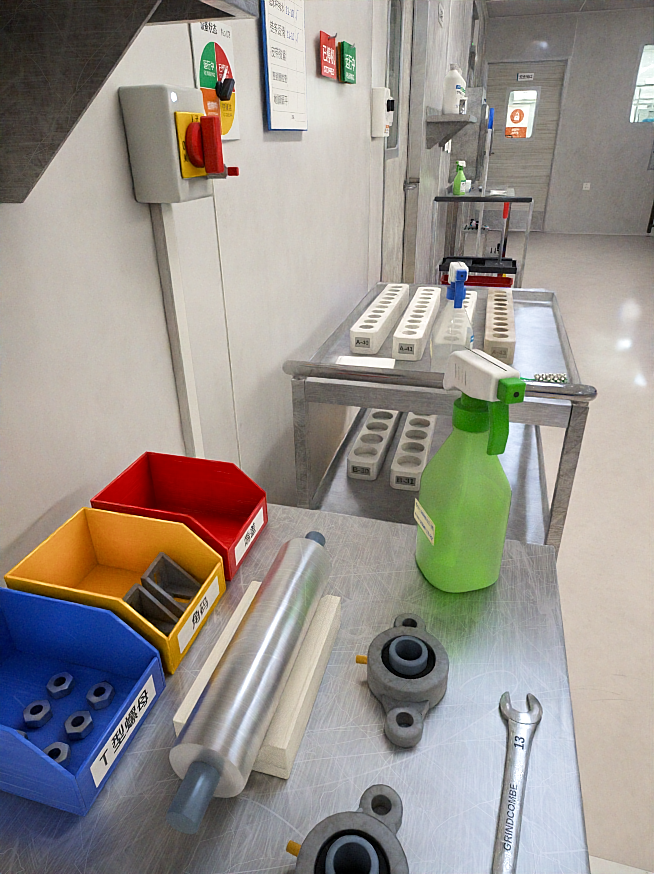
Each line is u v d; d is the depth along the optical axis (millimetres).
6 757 350
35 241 541
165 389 794
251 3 433
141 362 731
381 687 420
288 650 409
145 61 672
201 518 633
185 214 795
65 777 340
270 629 410
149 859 337
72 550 528
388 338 1323
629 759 1257
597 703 1382
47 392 577
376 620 500
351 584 541
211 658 426
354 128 1613
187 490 639
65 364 598
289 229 1198
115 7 398
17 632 461
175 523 513
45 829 352
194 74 778
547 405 924
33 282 544
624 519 2036
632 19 6699
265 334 1133
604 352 3585
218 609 515
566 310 4446
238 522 625
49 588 445
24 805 365
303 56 1126
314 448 1579
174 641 448
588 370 3317
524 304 1569
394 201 2713
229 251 939
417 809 359
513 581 541
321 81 1291
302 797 367
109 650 437
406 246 3116
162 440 801
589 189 7572
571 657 1504
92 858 337
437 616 503
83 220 600
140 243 701
